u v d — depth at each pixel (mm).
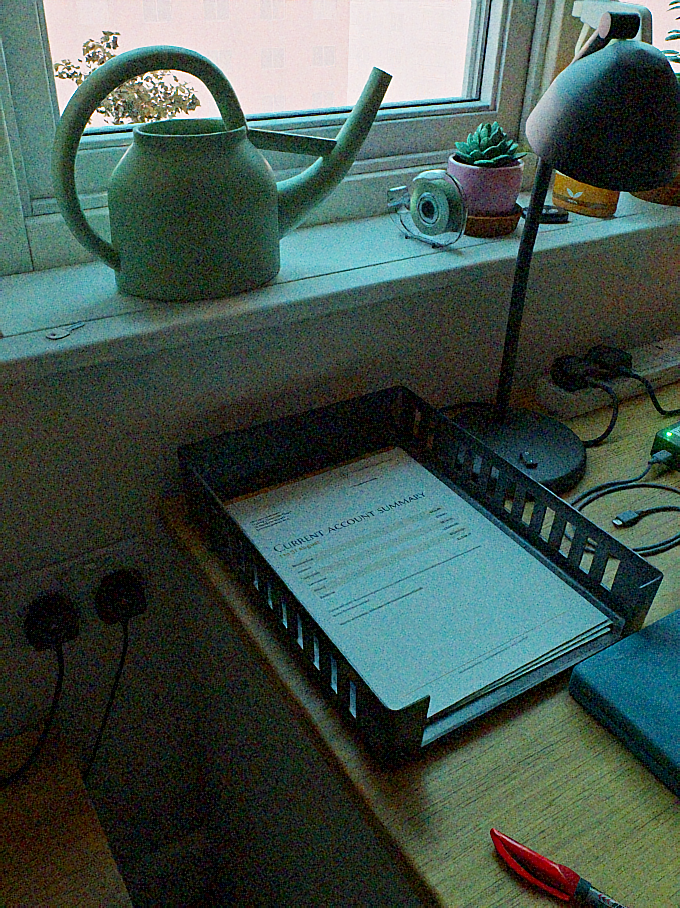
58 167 642
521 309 803
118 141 789
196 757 1046
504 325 957
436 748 545
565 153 587
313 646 577
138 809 1034
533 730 560
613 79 562
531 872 469
